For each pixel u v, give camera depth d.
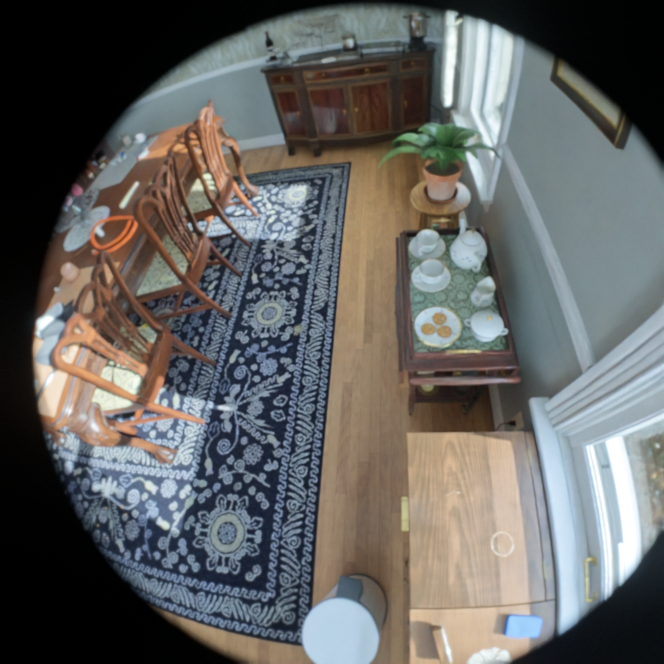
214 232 2.551
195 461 1.603
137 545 1.392
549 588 0.738
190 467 1.589
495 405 1.542
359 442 1.586
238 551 1.369
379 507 1.427
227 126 3.024
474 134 1.121
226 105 2.818
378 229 2.357
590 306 0.739
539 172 0.960
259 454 1.597
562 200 0.835
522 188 1.075
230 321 2.051
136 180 1.736
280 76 2.348
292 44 2.179
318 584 1.283
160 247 1.436
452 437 0.977
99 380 1.080
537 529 0.820
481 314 0.956
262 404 1.735
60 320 1.109
